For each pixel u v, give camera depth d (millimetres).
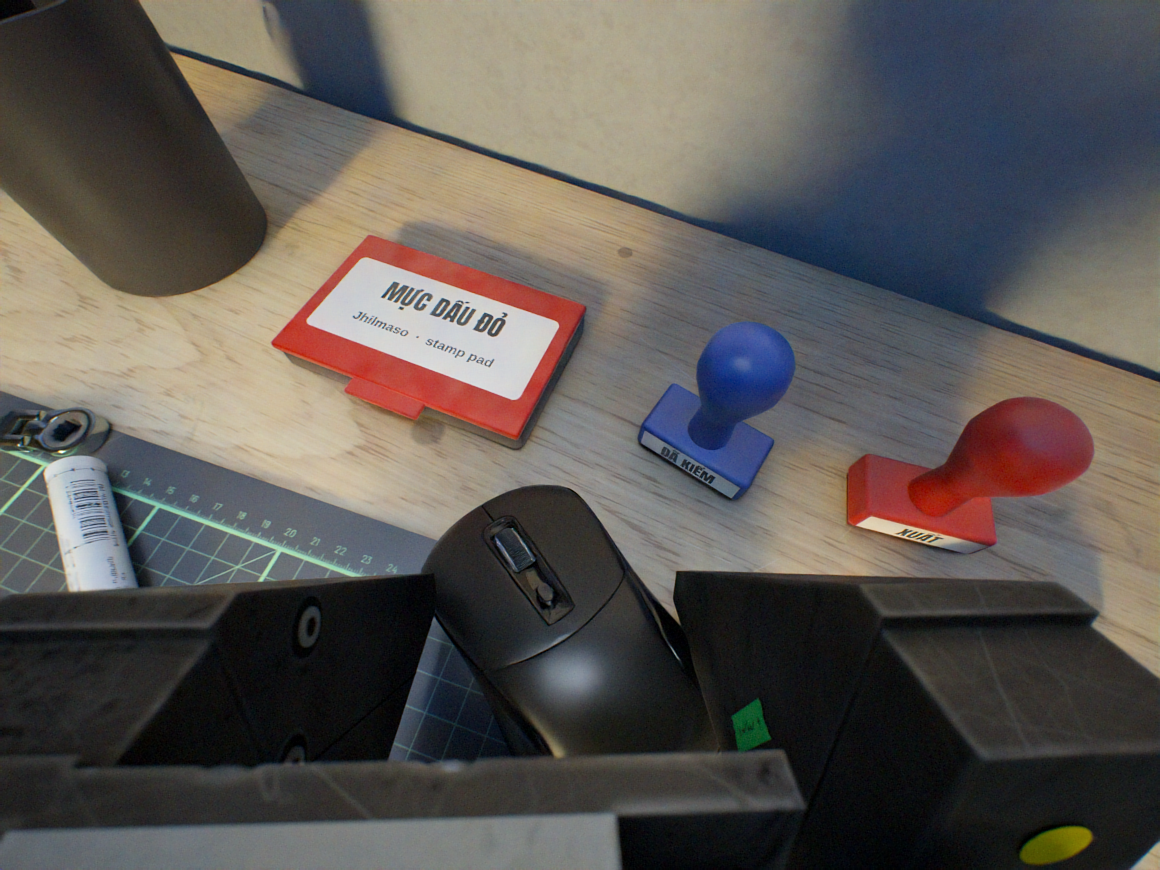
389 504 180
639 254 247
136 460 182
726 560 175
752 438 180
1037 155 189
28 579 160
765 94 212
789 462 195
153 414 193
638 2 205
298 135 282
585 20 218
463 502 181
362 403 200
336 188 262
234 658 53
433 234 248
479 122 284
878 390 213
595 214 260
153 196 189
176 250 206
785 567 175
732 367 134
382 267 214
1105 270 210
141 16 170
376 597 95
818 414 206
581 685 116
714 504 185
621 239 252
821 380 214
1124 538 185
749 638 89
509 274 237
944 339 229
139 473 179
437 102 285
